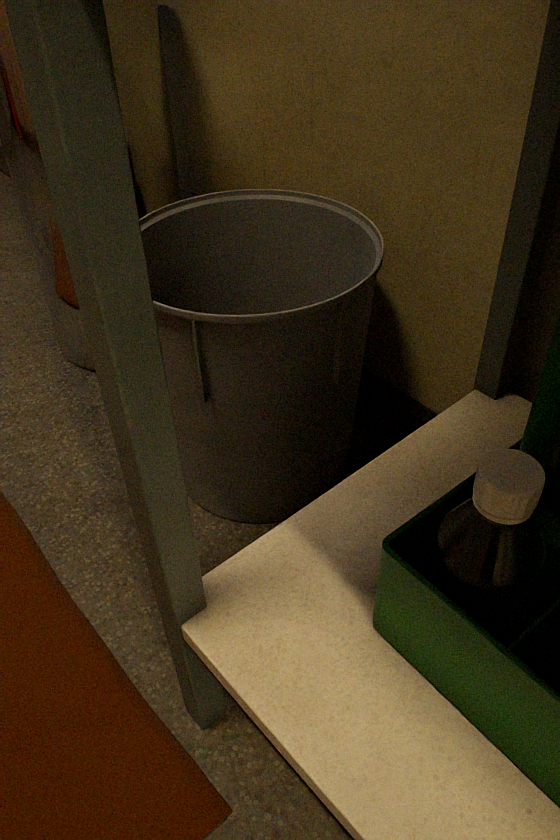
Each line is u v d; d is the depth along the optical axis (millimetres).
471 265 603
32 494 738
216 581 457
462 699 373
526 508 320
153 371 307
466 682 361
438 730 377
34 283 1089
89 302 278
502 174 536
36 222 774
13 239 1213
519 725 338
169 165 785
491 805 346
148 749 522
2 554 670
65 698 555
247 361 540
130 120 706
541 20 455
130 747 523
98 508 721
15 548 675
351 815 345
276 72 681
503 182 539
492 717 355
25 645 593
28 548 675
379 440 789
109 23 639
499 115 514
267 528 694
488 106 517
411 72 557
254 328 517
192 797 494
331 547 476
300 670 407
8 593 635
